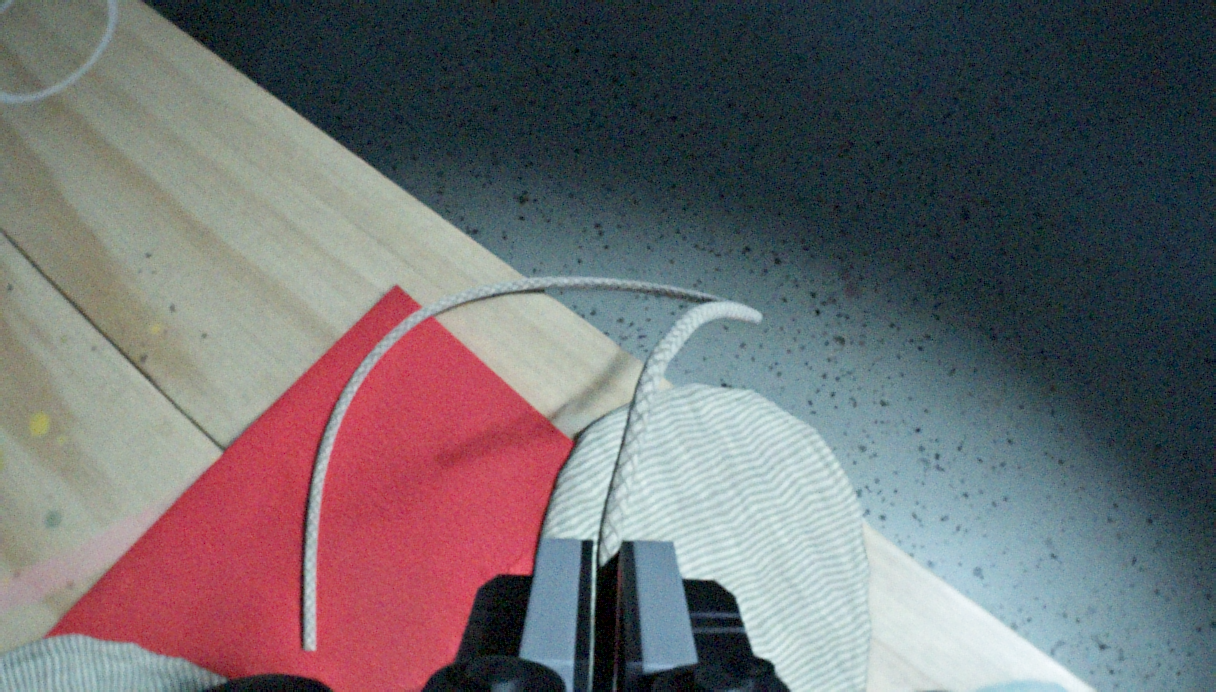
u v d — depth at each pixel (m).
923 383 1.055
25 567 0.245
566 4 1.253
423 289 0.272
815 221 1.129
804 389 1.056
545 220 1.137
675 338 0.142
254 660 0.232
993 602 0.967
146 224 0.282
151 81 0.302
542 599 0.102
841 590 0.235
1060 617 0.958
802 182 1.149
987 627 0.235
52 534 0.248
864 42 1.223
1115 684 0.930
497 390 0.256
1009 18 1.238
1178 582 0.965
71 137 0.295
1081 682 0.229
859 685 0.224
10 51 0.310
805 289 1.099
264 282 0.274
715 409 0.255
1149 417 1.033
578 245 1.124
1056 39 1.225
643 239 1.125
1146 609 0.956
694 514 0.241
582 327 0.267
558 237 1.128
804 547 0.239
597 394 0.260
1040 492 1.007
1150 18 1.240
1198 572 0.968
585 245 1.124
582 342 0.265
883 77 1.203
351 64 1.227
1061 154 1.159
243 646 0.233
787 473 0.248
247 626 0.235
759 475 0.247
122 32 0.311
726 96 1.195
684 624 0.096
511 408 0.255
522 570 0.239
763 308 1.091
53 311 0.273
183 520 0.245
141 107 0.298
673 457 0.248
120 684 0.226
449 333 0.262
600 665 0.118
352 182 0.285
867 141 1.168
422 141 1.181
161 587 0.239
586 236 1.128
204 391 0.263
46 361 0.267
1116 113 1.181
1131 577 0.970
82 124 0.297
